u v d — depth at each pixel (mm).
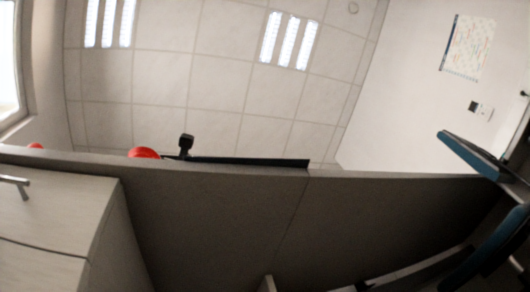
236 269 536
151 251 430
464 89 1303
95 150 2185
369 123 2419
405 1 1775
